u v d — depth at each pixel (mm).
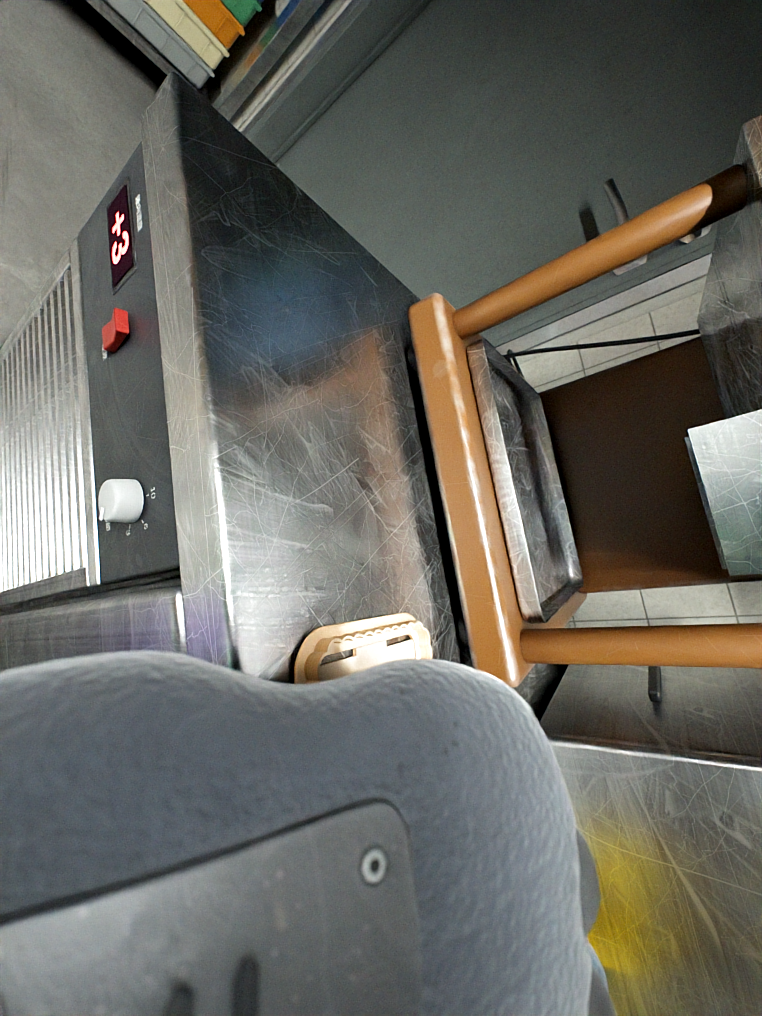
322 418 229
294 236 245
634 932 306
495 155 846
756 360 279
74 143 978
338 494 226
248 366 191
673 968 292
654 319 602
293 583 185
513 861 51
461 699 59
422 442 331
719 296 324
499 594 277
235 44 1240
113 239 237
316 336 241
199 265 181
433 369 308
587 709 383
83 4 1083
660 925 297
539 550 378
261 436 188
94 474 246
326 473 221
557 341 683
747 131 211
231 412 177
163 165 195
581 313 660
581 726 353
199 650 165
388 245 997
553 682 484
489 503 296
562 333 676
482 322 311
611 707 379
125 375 225
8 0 927
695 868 286
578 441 486
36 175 892
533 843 53
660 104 683
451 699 58
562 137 770
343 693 55
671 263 592
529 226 801
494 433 310
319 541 205
